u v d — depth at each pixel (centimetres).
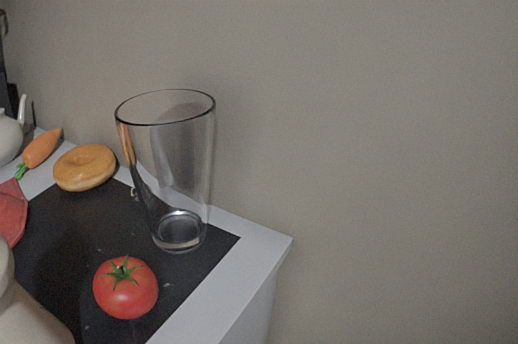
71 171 37.2
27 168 44.3
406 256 27.6
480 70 16.6
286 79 25.7
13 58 53.5
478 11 14.5
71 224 33.8
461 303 26.1
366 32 20.2
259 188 33.2
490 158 19.0
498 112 17.1
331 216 30.1
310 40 22.9
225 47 27.0
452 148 20.7
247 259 31.3
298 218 32.5
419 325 30.6
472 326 26.3
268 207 33.9
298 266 36.0
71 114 47.4
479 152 19.4
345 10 20.2
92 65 38.2
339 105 24.4
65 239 31.6
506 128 17.2
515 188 18.5
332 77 23.5
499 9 13.4
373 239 28.8
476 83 17.3
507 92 16.0
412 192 24.4
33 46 45.6
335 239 31.2
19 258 28.0
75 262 29.0
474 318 25.8
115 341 22.1
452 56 17.5
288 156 29.4
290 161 29.6
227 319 25.3
